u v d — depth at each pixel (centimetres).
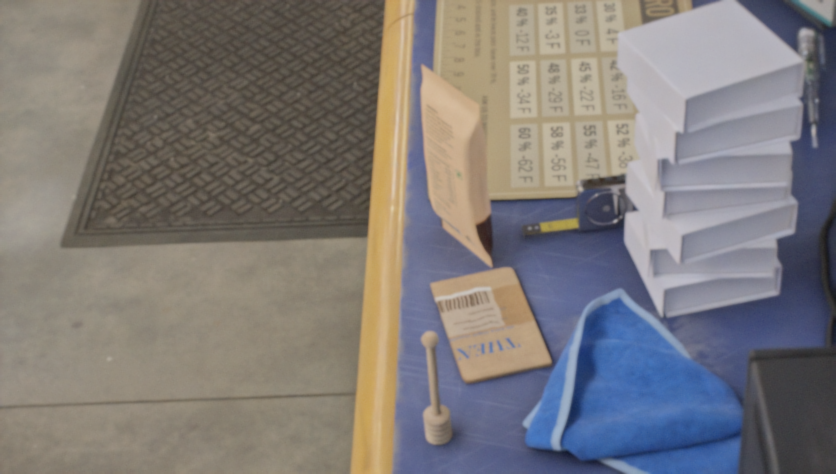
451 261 129.7
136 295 281.6
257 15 353.1
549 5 159.1
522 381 118.1
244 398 259.3
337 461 246.1
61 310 280.2
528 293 125.8
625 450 110.3
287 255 286.7
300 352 266.2
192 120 322.8
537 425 112.0
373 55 335.4
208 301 278.6
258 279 282.1
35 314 280.0
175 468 248.0
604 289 125.4
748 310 122.0
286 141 314.0
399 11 166.6
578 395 114.5
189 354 268.3
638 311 122.6
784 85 110.5
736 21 113.7
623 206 129.4
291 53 339.2
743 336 119.8
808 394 75.7
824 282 122.5
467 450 113.2
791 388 76.1
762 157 112.0
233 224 294.6
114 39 351.1
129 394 261.9
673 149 110.2
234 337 270.6
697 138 110.6
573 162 138.4
